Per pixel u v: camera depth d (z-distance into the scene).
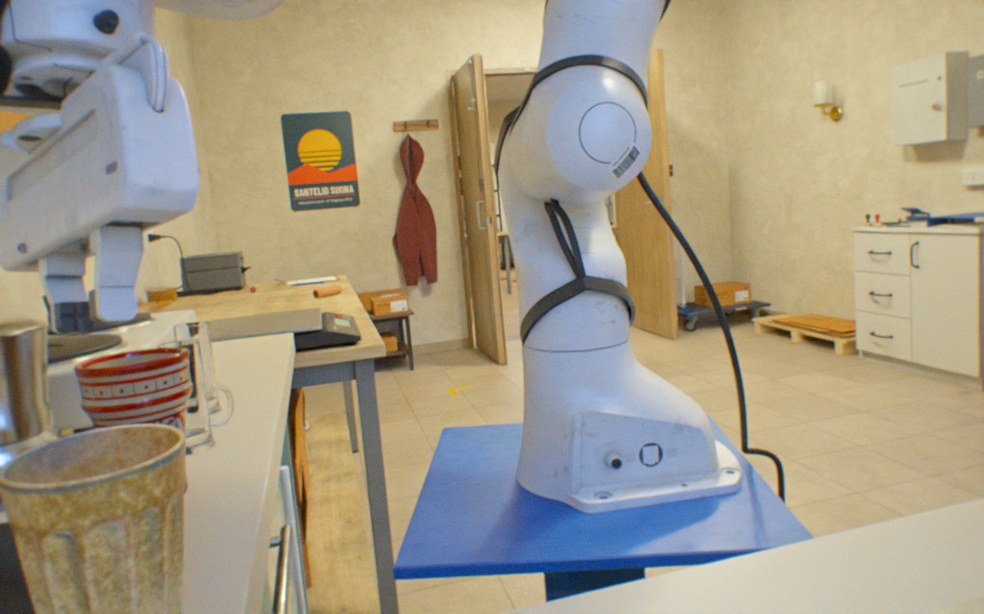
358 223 5.010
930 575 0.356
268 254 4.868
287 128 4.826
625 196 5.460
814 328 4.421
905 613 0.327
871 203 4.320
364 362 1.434
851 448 2.752
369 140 4.979
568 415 0.627
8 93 0.406
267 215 4.843
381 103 4.978
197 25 4.622
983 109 3.453
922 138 3.744
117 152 0.309
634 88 0.575
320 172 4.909
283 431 0.795
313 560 1.815
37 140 0.371
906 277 3.634
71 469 0.384
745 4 5.305
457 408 3.742
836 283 4.688
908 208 3.895
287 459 1.290
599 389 0.634
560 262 0.632
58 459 0.379
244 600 0.387
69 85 0.400
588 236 0.666
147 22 0.390
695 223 5.719
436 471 0.734
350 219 4.993
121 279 0.353
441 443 0.819
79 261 0.405
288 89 4.806
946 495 2.294
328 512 2.102
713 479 0.636
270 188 4.832
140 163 0.309
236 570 0.421
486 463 0.744
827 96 4.427
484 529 0.594
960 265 3.321
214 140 4.712
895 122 3.903
